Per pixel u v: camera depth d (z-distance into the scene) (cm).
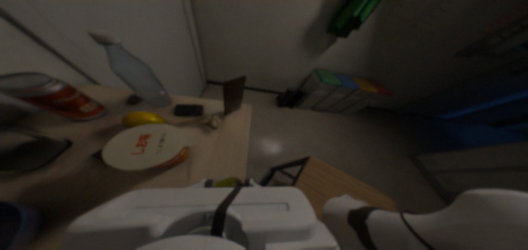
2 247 15.5
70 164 22.8
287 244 9.3
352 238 30.2
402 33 99.4
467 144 207.1
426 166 134.3
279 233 9.5
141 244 8.2
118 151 17.8
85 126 27.4
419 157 140.5
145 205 11.5
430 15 88.4
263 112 138.1
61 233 17.8
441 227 19.5
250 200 13.2
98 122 28.6
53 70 28.7
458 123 257.9
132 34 46.0
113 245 8.0
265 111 139.9
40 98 20.5
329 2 81.4
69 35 30.3
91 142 25.7
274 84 150.6
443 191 121.1
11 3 21.7
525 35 97.9
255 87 155.1
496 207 16.9
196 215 9.6
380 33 99.2
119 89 35.6
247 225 9.7
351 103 148.2
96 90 33.7
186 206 11.8
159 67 63.2
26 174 20.6
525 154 90.1
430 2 81.9
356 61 122.5
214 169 28.1
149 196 13.0
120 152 17.7
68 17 29.6
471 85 152.8
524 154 90.4
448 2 82.0
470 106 202.9
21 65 24.5
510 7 85.0
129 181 23.2
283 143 117.5
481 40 104.4
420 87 158.9
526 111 213.6
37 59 26.2
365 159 129.7
